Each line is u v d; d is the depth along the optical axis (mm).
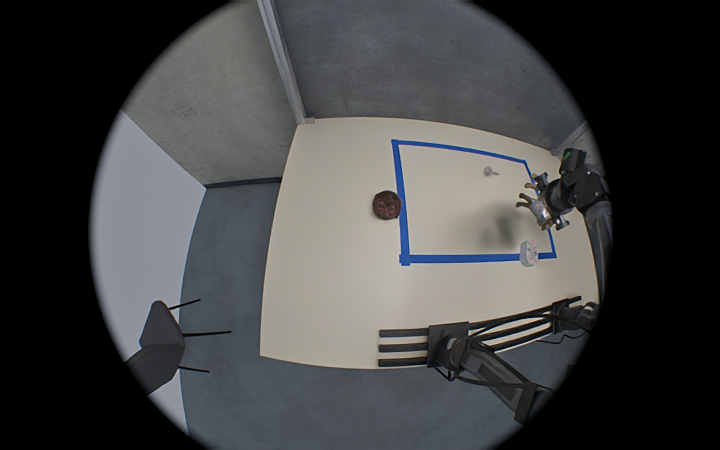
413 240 561
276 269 552
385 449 769
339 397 954
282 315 504
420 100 641
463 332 434
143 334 658
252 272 1270
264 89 705
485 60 397
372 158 672
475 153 671
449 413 840
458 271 520
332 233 582
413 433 808
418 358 430
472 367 254
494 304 473
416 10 296
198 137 936
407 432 817
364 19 348
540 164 653
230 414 871
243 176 1423
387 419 873
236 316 1162
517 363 899
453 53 413
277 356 462
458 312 478
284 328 491
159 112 650
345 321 493
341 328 487
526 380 126
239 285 1240
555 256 497
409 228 574
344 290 523
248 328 1132
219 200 1507
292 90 585
